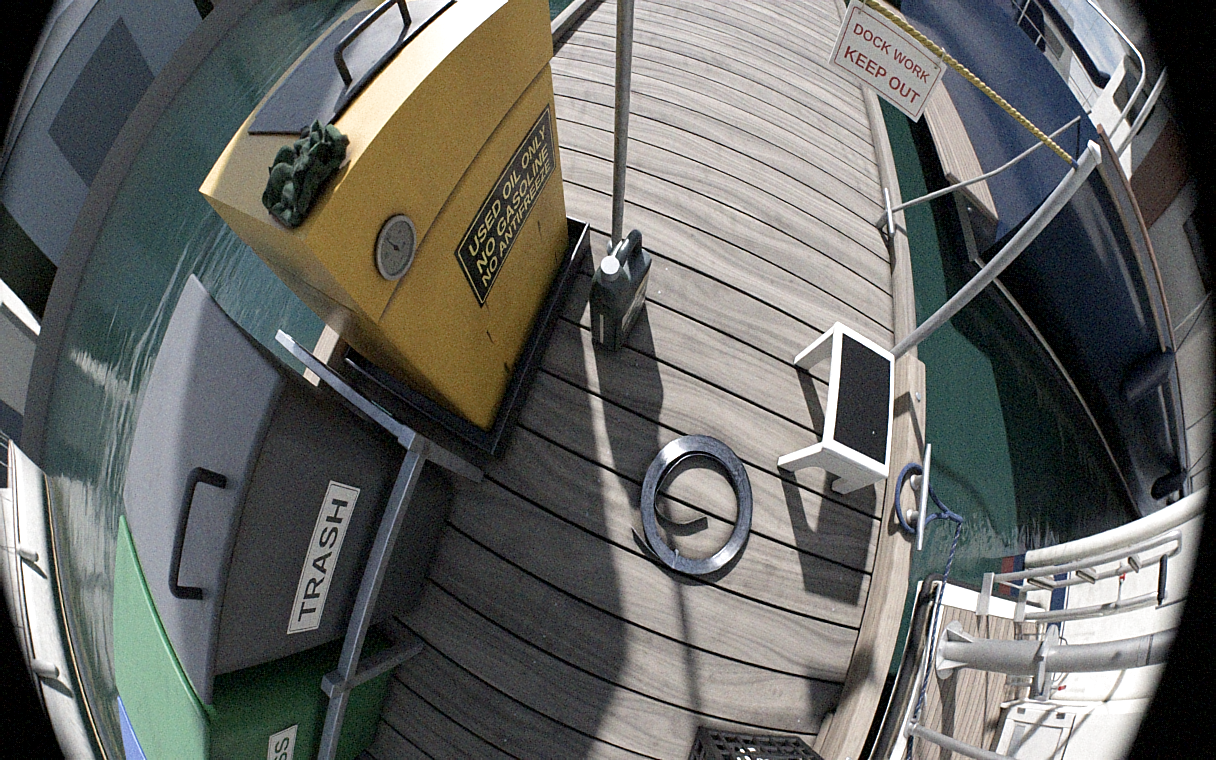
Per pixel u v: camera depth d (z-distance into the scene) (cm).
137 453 25.6
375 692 65.5
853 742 54.4
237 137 38.7
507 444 95.0
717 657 77.3
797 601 80.4
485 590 83.9
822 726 66.1
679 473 92.9
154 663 14.9
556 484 92.7
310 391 49.3
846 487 83.1
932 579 79.5
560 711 73.6
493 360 83.3
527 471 93.8
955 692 60.0
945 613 71.7
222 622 22.4
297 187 26.5
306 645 39.7
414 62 37.0
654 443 95.6
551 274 104.1
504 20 43.7
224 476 25.7
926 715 60.1
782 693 72.2
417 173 41.0
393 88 35.2
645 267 89.7
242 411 28.3
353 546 51.1
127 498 22.8
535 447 95.8
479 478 90.9
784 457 89.7
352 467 47.7
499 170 59.9
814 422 96.0
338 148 29.3
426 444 60.9
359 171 31.8
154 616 18.2
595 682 76.3
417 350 53.6
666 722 72.0
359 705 57.9
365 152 31.6
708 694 74.0
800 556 84.3
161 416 27.9
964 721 53.9
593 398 99.7
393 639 78.3
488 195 59.2
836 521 86.5
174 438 26.9
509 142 59.5
